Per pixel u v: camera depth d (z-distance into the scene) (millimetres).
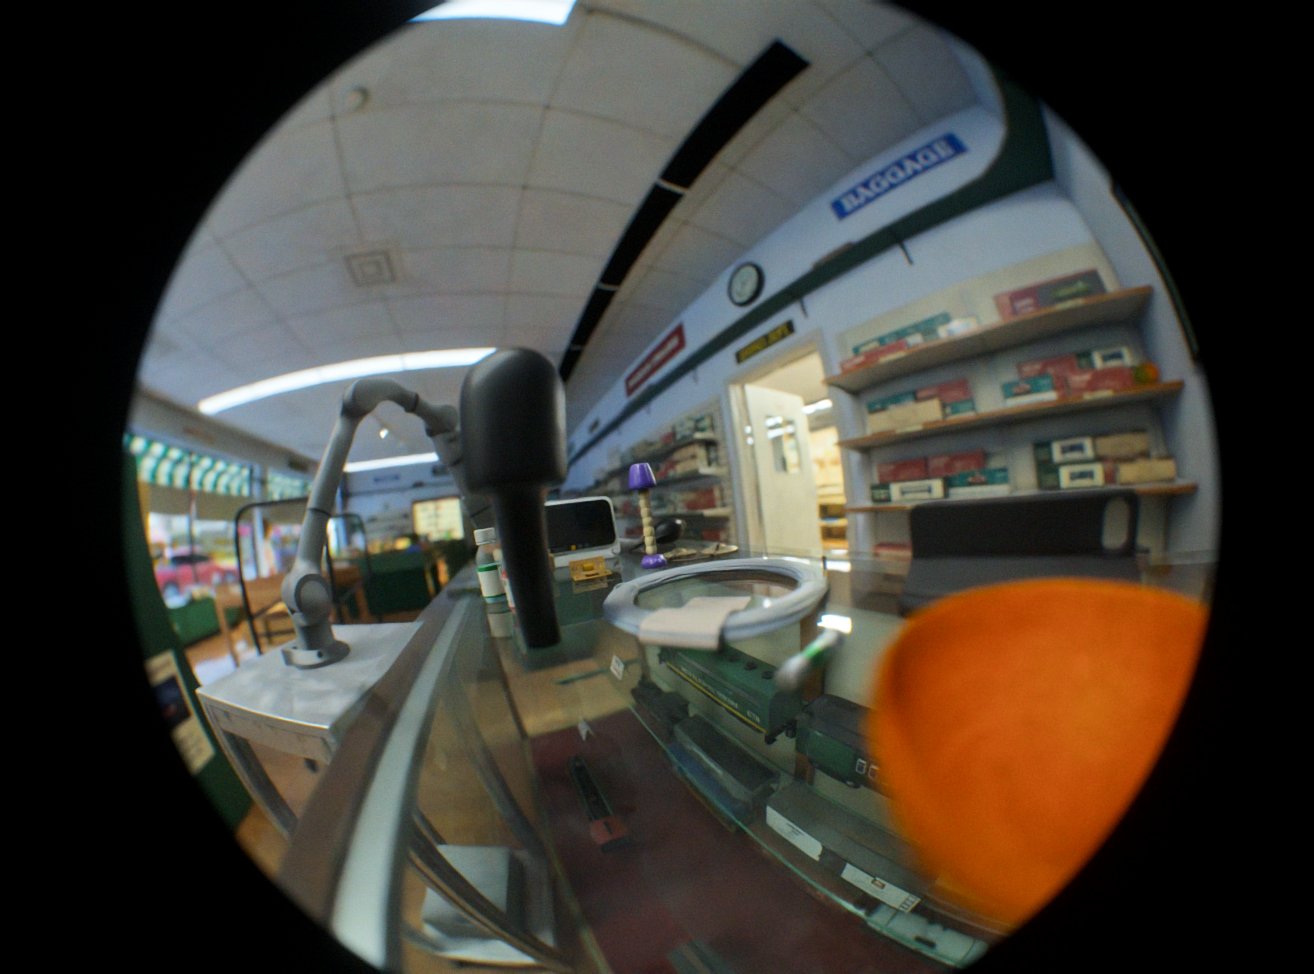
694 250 2149
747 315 2130
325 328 1551
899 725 57
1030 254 526
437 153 703
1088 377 427
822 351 1819
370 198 735
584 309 2800
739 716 367
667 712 640
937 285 1050
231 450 1775
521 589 208
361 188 625
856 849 185
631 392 4569
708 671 426
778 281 1999
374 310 1732
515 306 2509
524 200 1320
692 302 2985
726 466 2880
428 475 7818
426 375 3253
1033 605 62
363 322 1794
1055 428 699
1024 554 111
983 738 50
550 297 2516
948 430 1170
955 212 744
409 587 3179
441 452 596
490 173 1009
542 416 201
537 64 388
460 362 3130
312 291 1086
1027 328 622
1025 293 558
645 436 4288
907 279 1187
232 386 1141
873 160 975
